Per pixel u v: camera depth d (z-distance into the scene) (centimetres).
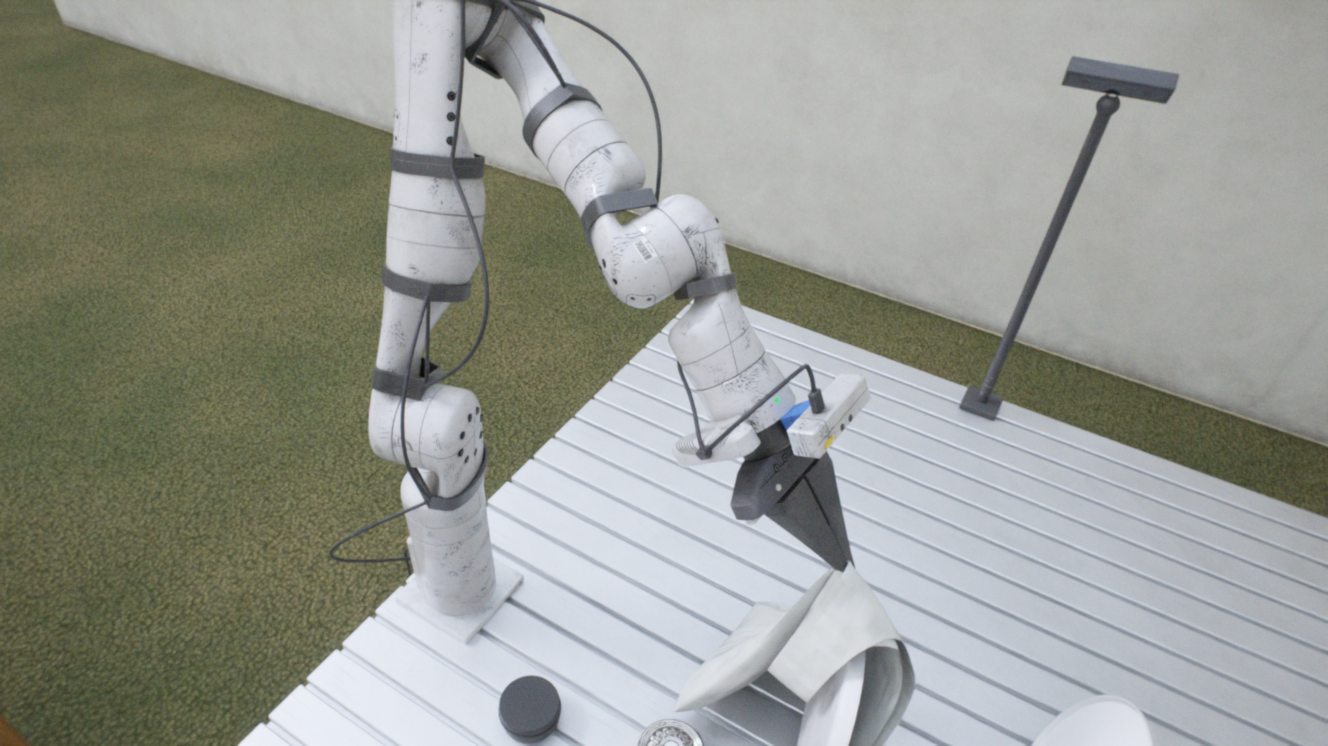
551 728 88.9
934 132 247.4
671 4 269.4
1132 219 231.5
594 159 66.8
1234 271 225.1
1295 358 229.1
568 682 96.1
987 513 119.1
